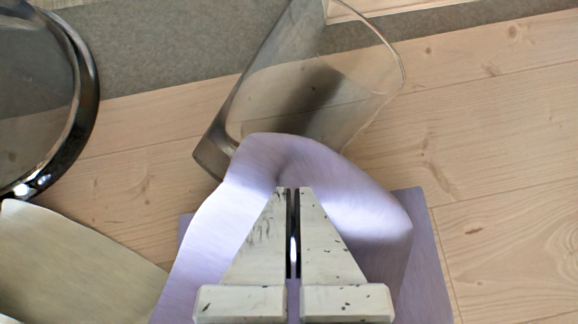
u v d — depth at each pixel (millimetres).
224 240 200
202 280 208
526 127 234
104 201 231
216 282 208
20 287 220
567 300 212
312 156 153
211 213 187
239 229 184
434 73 243
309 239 121
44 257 224
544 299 213
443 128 235
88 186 233
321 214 130
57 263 223
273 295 101
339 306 98
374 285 103
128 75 249
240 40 253
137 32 256
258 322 96
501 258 218
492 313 212
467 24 251
